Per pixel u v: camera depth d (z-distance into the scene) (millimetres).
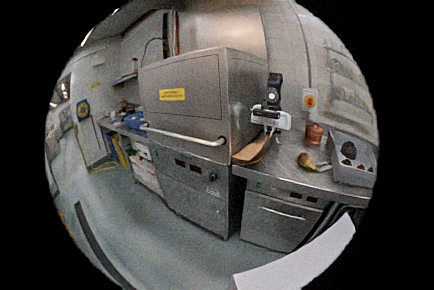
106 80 2136
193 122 748
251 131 877
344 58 525
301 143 878
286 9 604
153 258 958
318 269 168
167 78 727
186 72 645
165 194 1289
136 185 1903
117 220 1310
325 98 854
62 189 1523
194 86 655
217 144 646
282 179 597
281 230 789
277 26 790
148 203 1608
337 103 795
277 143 878
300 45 775
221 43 1077
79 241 734
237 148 757
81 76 1569
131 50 1901
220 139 665
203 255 1029
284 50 884
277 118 587
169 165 1027
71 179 1885
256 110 641
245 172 699
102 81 2065
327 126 913
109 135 2197
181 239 1187
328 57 596
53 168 2148
